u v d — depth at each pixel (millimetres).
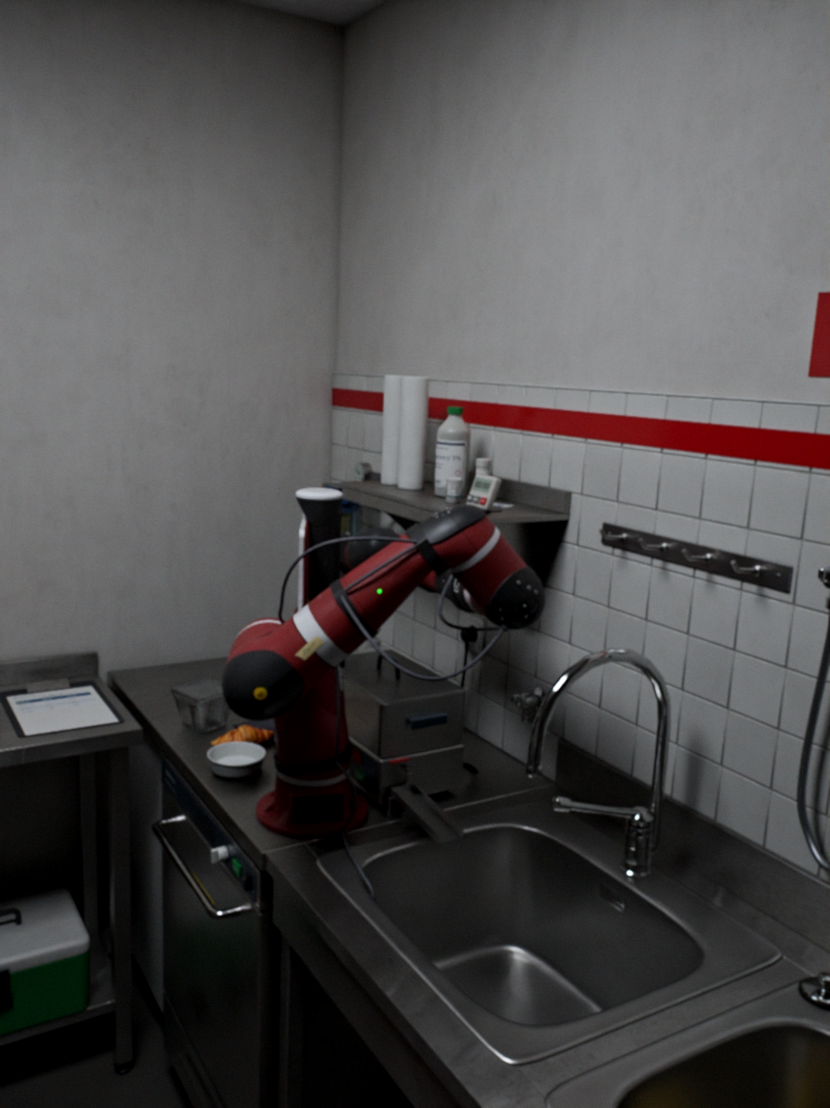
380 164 2454
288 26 2497
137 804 2531
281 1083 1747
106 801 2650
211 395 2580
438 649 2356
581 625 1891
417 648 2442
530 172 1945
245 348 2603
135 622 2594
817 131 1388
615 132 1733
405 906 1726
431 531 1501
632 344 1732
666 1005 1306
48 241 2306
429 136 2252
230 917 1786
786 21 1421
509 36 1974
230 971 1869
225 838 1839
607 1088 1152
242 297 2572
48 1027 2298
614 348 1772
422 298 2325
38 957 2241
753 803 1558
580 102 1806
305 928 1564
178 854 1982
